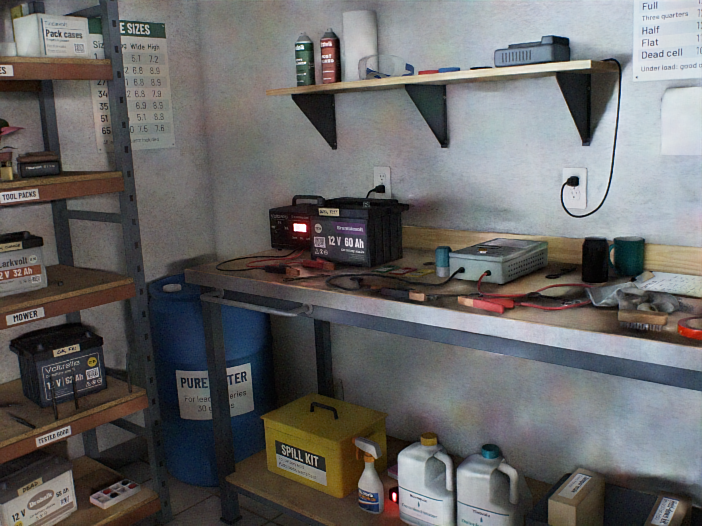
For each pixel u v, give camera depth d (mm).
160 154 2839
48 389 2174
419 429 2547
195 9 2903
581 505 1731
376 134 2430
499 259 1782
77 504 2315
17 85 2333
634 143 1880
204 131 3000
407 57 2292
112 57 2092
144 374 2291
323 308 1918
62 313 2044
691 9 1724
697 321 1381
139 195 2780
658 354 1313
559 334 1437
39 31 1968
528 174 2096
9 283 2057
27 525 2116
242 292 2126
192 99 2936
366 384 2675
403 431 2598
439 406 2469
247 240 2963
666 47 1779
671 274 1823
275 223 2438
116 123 2134
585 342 1403
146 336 2278
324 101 2484
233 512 2383
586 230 2012
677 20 1750
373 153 2454
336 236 2173
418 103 2118
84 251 2617
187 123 2928
